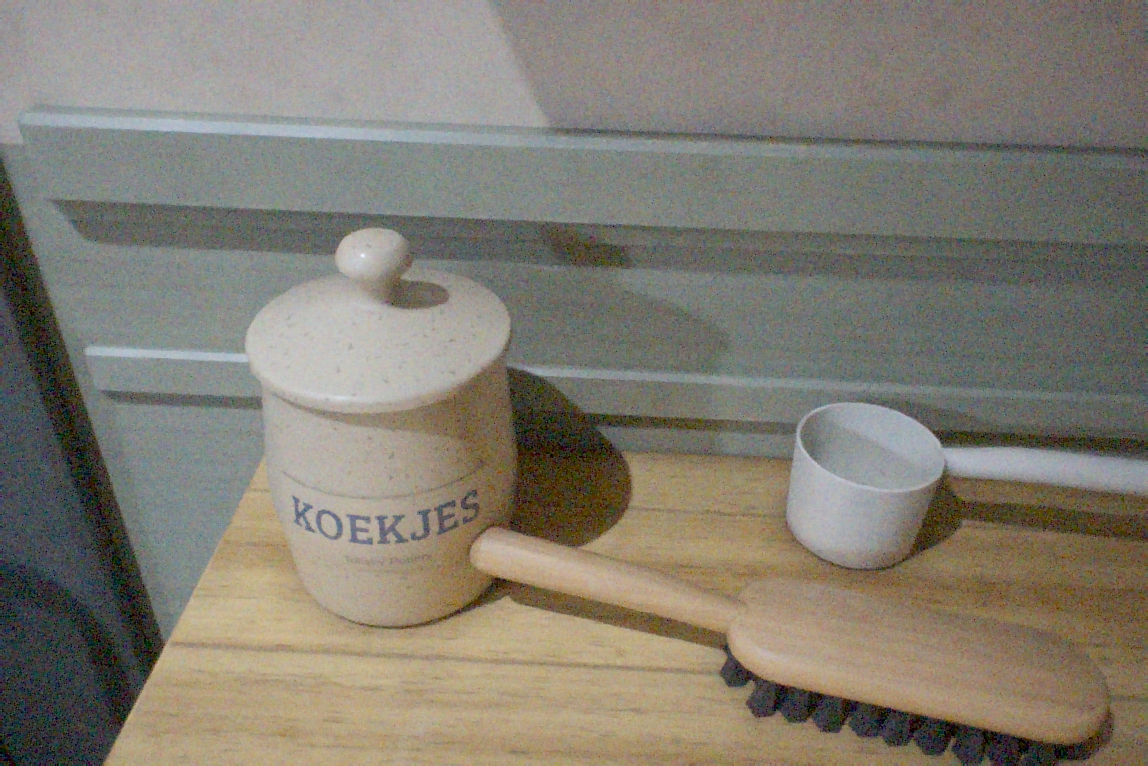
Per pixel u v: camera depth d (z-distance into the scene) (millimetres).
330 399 350
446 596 422
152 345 521
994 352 498
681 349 506
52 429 536
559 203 444
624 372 512
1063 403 506
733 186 435
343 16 416
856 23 408
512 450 422
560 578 401
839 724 392
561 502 503
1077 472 443
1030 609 448
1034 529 495
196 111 444
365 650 418
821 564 469
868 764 377
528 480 518
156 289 501
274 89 436
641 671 412
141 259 491
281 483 395
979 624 393
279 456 388
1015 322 487
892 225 443
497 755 376
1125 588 462
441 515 389
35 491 563
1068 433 517
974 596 454
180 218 467
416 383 356
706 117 434
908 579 462
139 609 645
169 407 545
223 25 421
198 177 446
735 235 458
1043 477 446
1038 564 474
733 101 429
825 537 461
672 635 429
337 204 450
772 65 419
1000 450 452
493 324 393
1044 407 508
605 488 514
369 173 440
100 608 619
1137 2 398
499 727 387
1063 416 511
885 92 424
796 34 411
